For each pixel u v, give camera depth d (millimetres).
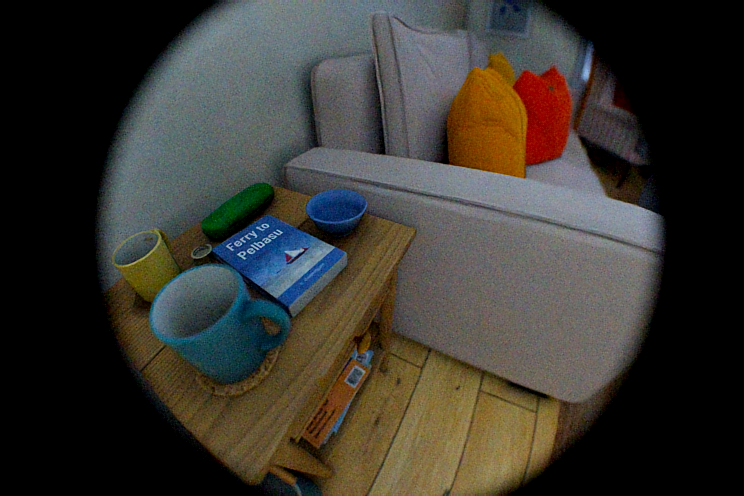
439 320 671
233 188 549
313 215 412
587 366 521
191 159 442
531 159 986
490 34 1811
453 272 546
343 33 697
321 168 576
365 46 815
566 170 1007
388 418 690
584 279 413
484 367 711
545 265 436
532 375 634
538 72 1814
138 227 386
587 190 886
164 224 430
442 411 703
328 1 598
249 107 518
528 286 476
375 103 649
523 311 518
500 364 668
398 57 515
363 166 554
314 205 422
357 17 725
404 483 564
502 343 612
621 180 1745
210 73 416
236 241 375
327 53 671
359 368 624
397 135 625
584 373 537
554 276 439
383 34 494
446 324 667
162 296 205
